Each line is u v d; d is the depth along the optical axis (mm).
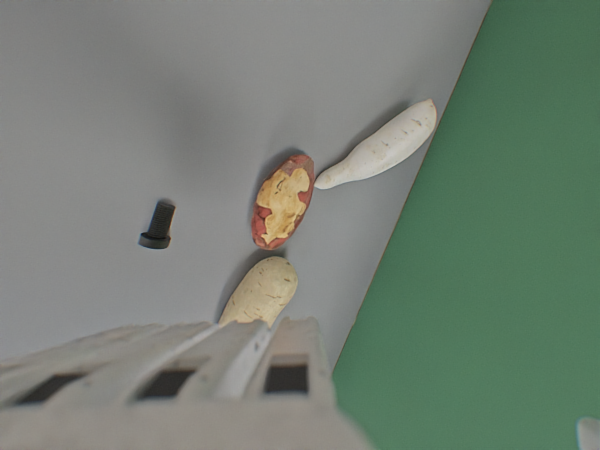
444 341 301
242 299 262
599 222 200
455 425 273
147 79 195
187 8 189
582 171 214
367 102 294
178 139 220
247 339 53
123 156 207
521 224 248
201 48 202
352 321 464
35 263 208
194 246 266
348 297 428
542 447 208
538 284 228
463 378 274
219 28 203
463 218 305
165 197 234
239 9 204
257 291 257
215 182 250
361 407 412
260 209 238
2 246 194
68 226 208
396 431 341
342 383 469
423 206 364
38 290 216
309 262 353
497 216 270
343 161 290
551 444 203
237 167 254
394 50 283
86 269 227
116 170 208
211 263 283
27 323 222
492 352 253
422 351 326
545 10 261
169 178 229
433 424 296
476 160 302
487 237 276
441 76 330
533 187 244
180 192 238
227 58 213
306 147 280
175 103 209
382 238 408
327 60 253
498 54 299
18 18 155
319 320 416
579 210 212
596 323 192
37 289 216
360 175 287
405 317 360
